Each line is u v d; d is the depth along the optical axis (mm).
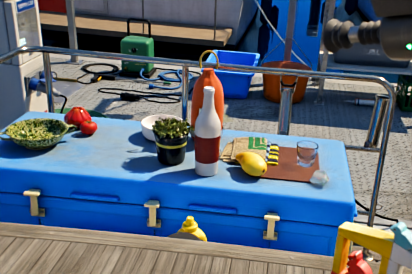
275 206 1631
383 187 2952
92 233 957
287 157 1846
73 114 1954
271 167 1767
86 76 4447
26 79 2760
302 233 1658
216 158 1681
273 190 1637
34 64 2852
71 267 871
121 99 3997
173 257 905
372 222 2277
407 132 3716
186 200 1657
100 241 936
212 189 1635
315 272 890
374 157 3306
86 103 3878
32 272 857
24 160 1730
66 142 1870
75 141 1882
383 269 651
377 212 2704
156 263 889
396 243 630
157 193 1659
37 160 1735
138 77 4508
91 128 1911
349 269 688
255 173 1668
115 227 1731
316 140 2013
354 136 3597
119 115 3701
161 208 1681
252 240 1695
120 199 1681
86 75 4471
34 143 1750
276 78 4031
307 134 3583
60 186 1686
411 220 2656
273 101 4143
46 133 1883
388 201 2813
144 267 877
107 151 1823
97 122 2051
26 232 953
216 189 1635
